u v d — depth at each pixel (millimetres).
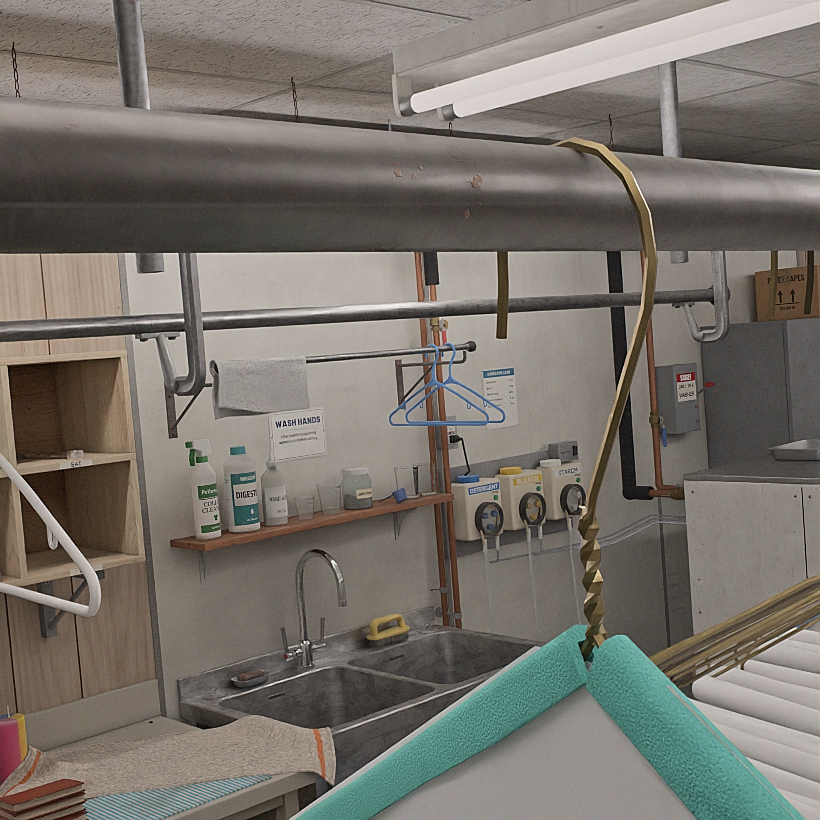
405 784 292
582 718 230
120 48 1148
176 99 2995
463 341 4089
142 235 154
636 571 4745
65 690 3076
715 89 3411
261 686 3377
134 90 1148
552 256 4414
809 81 3402
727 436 5010
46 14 2195
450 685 3242
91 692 3126
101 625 3148
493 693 253
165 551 3282
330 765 2803
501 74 1574
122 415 2830
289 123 172
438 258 4011
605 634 227
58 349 3073
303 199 168
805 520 3847
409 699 3320
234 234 164
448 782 277
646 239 203
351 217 176
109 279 3175
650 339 4554
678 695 209
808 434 4876
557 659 232
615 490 4658
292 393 3189
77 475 3019
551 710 239
